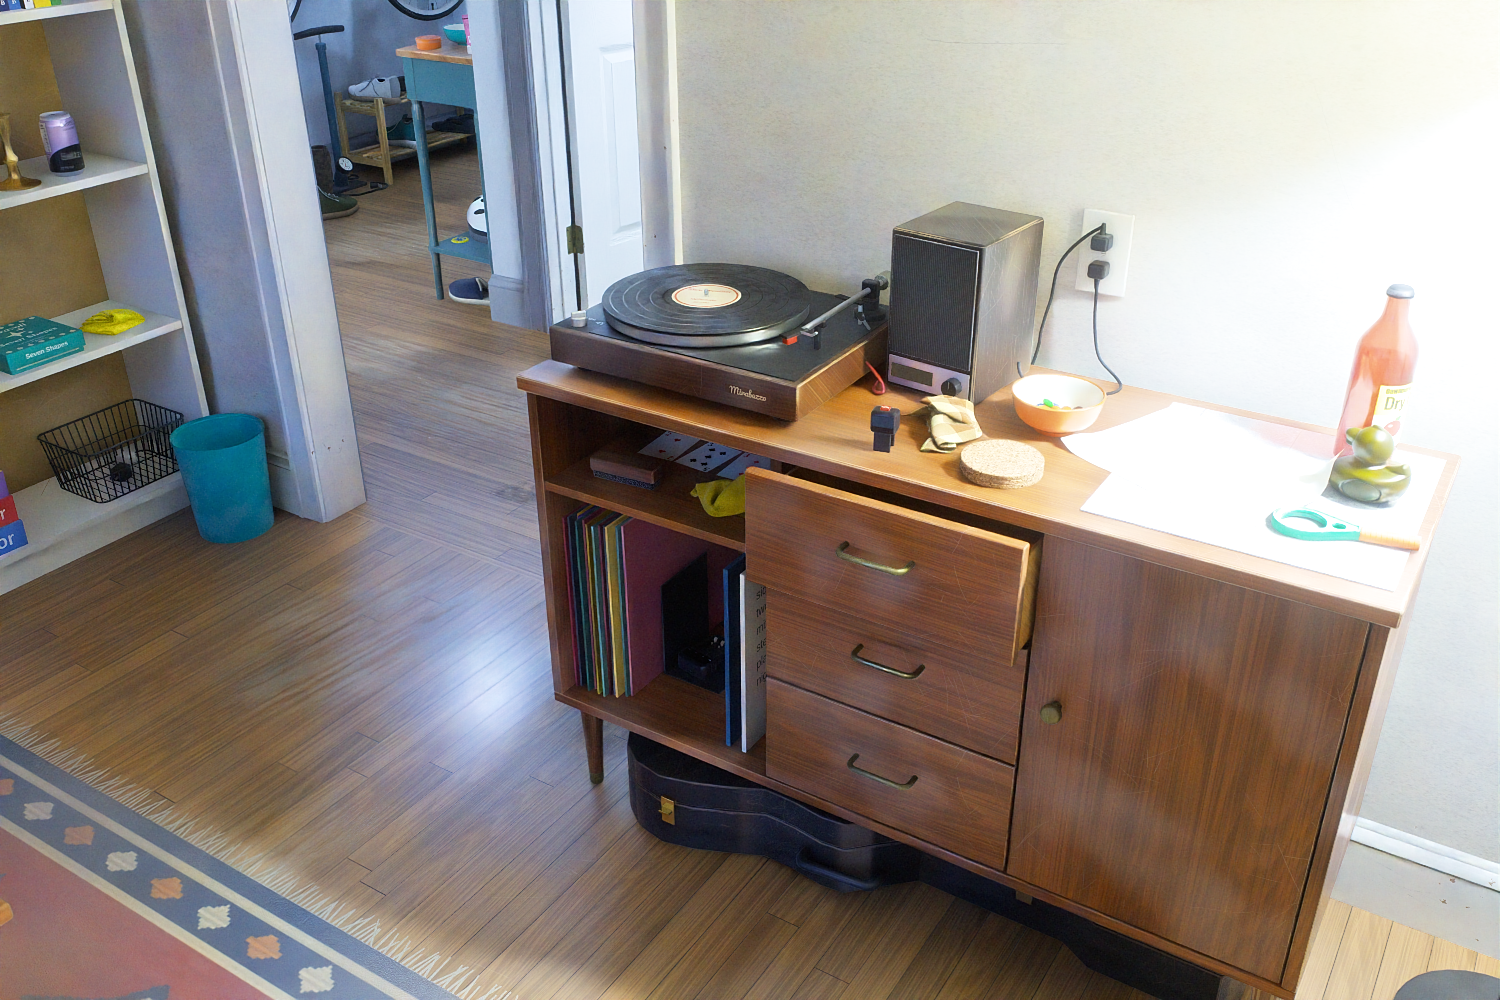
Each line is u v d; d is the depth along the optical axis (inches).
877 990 74.21
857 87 76.17
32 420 119.79
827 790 75.65
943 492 62.57
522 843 84.76
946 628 63.85
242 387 120.95
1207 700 59.98
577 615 83.56
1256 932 63.62
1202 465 64.25
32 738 94.43
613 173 162.24
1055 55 69.38
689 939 77.60
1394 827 76.62
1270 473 63.45
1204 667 59.39
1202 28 65.01
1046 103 70.65
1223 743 60.43
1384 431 59.81
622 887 81.31
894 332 71.48
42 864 83.16
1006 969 75.45
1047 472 63.92
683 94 82.72
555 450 78.35
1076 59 68.88
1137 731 62.68
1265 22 63.39
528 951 76.89
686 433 69.82
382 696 98.61
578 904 80.10
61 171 107.62
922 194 76.67
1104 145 69.88
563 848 84.33
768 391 67.88
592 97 155.64
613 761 91.83
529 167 154.57
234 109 105.38
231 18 101.39
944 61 72.76
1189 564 57.19
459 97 158.58
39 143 114.12
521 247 160.16
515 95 151.47
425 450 135.21
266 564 115.55
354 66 227.86
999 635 62.32
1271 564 56.25
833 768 74.67
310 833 85.73
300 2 202.17
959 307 68.32
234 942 77.41
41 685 100.15
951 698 68.00
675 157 84.44
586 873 82.38
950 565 62.23
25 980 75.05
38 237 116.08
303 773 90.96
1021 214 71.02
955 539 61.48
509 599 110.26
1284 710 58.11
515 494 126.64
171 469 123.94
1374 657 54.87
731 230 84.88
